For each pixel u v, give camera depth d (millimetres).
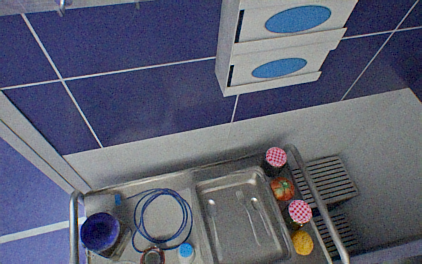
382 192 1359
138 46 586
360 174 1488
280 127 1108
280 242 885
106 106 722
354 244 1525
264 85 678
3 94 592
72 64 580
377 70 931
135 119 804
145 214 922
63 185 1011
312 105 1021
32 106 652
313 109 1050
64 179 979
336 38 600
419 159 1127
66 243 1643
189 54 644
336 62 828
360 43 780
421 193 1149
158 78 684
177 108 813
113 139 862
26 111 661
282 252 875
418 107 1088
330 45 614
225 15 542
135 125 830
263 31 534
